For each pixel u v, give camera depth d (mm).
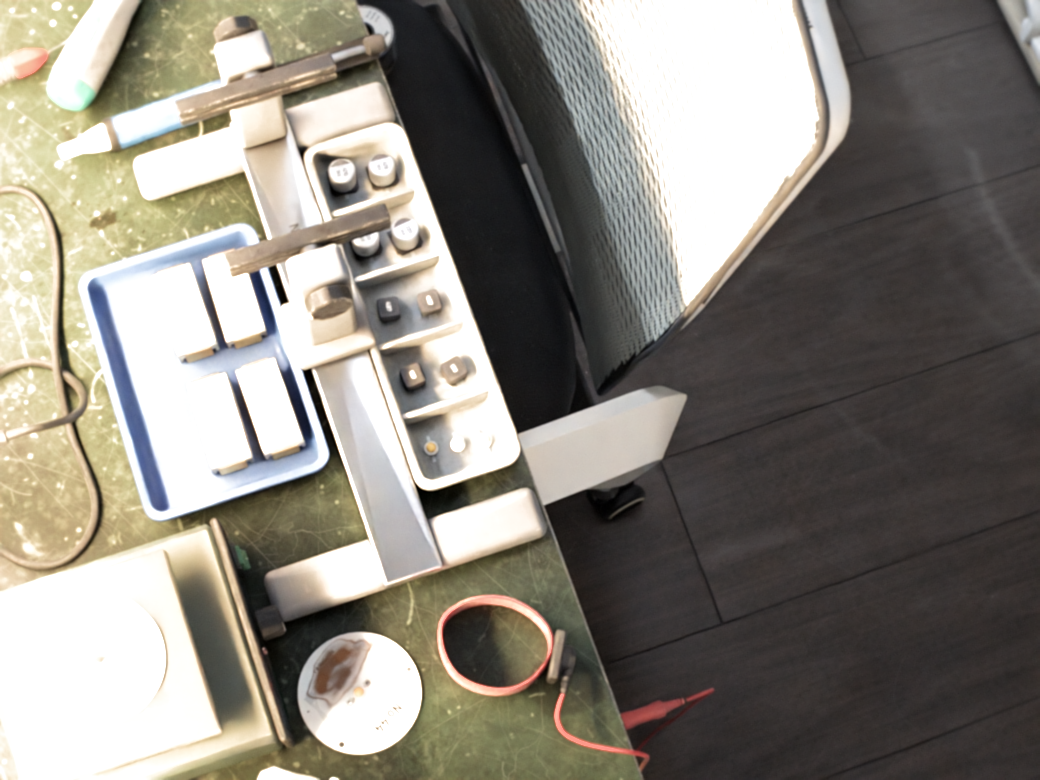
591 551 1707
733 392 1751
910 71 1850
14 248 987
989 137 1830
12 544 941
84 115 1010
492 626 930
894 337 1767
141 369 964
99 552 940
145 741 841
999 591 1696
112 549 940
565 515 1717
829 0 1873
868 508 1719
